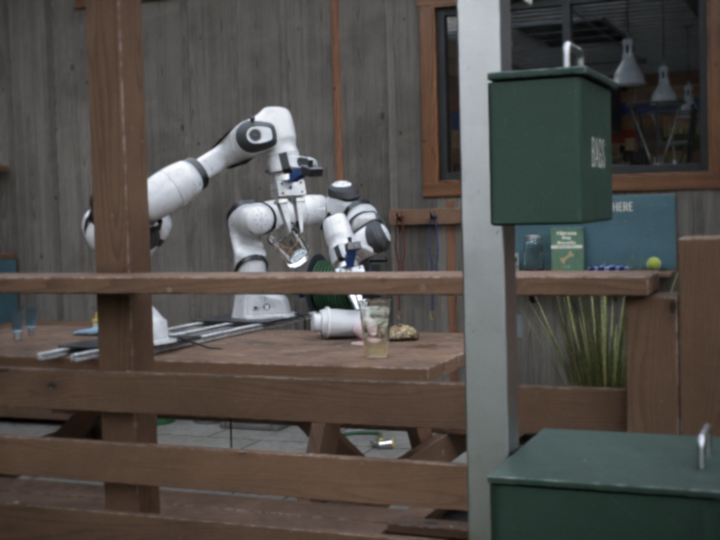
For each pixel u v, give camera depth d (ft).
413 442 11.801
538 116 4.642
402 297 19.671
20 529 8.468
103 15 8.126
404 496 7.288
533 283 6.664
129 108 8.187
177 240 21.296
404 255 19.347
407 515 7.865
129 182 8.183
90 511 8.220
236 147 9.924
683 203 17.803
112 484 8.345
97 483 15.956
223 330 12.341
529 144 4.663
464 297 5.083
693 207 17.750
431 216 18.998
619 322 18.292
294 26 20.125
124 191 8.151
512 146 4.690
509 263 5.076
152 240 9.671
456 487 7.151
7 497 9.476
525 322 18.876
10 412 20.606
